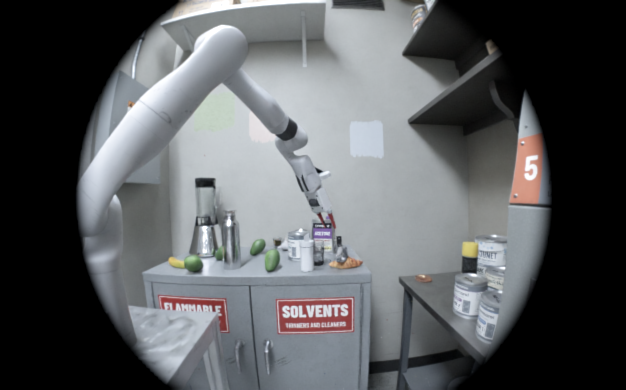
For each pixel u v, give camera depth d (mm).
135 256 913
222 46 363
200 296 760
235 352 711
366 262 1228
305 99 1211
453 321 598
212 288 760
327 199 726
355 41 1209
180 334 412
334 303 765
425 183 1225
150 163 934
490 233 1048
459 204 1230
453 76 1218
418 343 1240
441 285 868
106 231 352
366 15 1207
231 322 762
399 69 1214
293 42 1205
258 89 508
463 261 814
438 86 1218
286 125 583
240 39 382
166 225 1172
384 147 1220
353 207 1223
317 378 769
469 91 774
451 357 1241
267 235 1219
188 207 1212
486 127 1031
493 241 825
